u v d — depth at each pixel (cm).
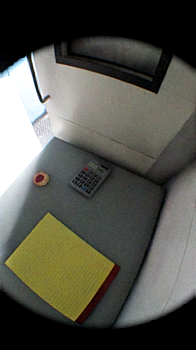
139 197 49.2
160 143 38.6
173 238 32.1
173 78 23.3
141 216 46.2
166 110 29.7
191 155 41.5
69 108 43.9
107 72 28.2
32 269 35.6
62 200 46.2
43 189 47.4
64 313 31.2
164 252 32.6
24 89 122.0
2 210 42.7
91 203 46.7
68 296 33.5
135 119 36.0
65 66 31.2
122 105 34.3
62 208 45.0
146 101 30.3
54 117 51.5
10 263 35.5
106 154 56.1
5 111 68.3
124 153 50.1
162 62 21.5
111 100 34.5
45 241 39.4
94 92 34.6
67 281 35.2
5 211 42.7
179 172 49.2
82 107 41.1
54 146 55.9
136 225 44.7
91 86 33.4
